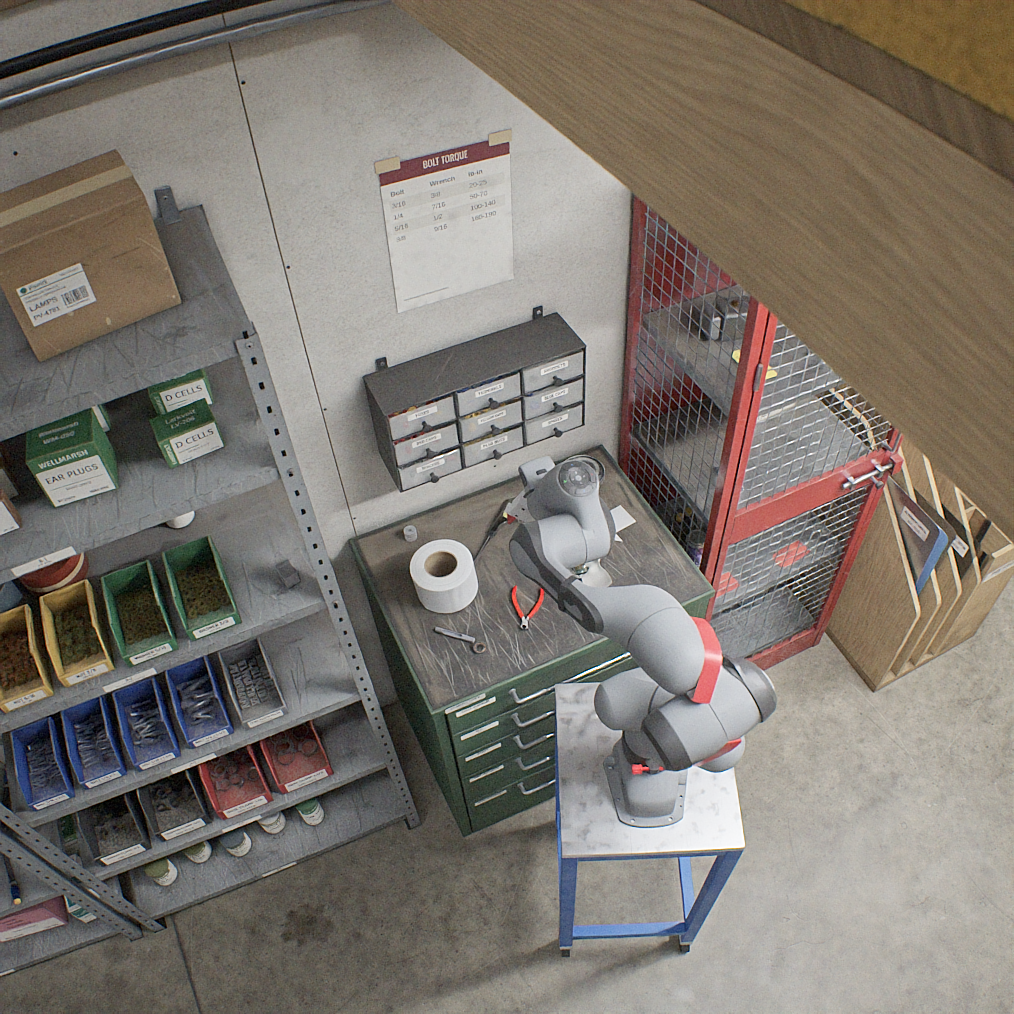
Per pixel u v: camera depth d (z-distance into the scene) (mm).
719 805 1866
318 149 1611
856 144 490
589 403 2453
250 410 1606
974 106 401
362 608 2662
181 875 2614
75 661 1731
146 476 1513
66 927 2502
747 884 2632
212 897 2681
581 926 2393
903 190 471
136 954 2559
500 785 2533
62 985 2489
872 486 2474
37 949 2454
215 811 2342
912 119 443
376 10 1465
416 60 1565
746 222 622
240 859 2646
